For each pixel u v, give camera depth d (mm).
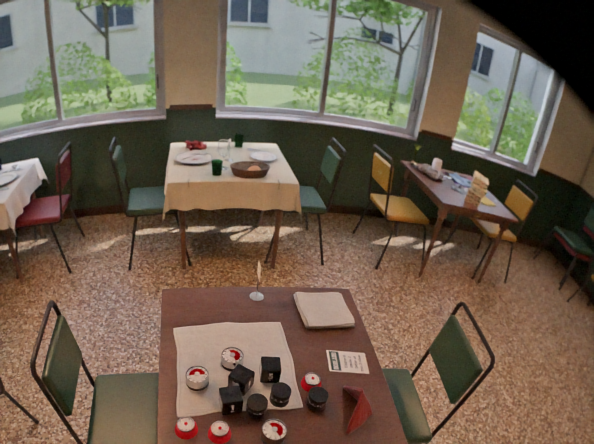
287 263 3077
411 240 3431
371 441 1290
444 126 2765
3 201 2305
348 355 1502
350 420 1290
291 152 3127
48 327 2645
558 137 2536
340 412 1354
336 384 1422
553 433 2195
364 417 1312
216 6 2027
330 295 1669
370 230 3473
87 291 2858
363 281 2987
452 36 2003
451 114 2649
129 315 2704
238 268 3019
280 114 2900
